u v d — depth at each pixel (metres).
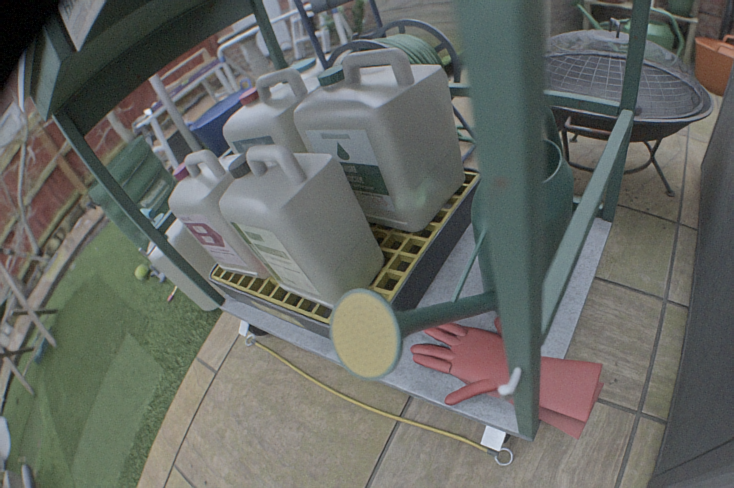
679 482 0.469
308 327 0.614
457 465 0.676
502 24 0.078
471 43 0.087
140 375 0.823
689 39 1.327
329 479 0.668
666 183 0.958
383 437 0.705
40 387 0.841
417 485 0.661
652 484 0.602
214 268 0.652
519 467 0.670
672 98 0.799
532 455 0.679
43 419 0.764
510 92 0.101
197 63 2.143
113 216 0.784
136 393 0.792
